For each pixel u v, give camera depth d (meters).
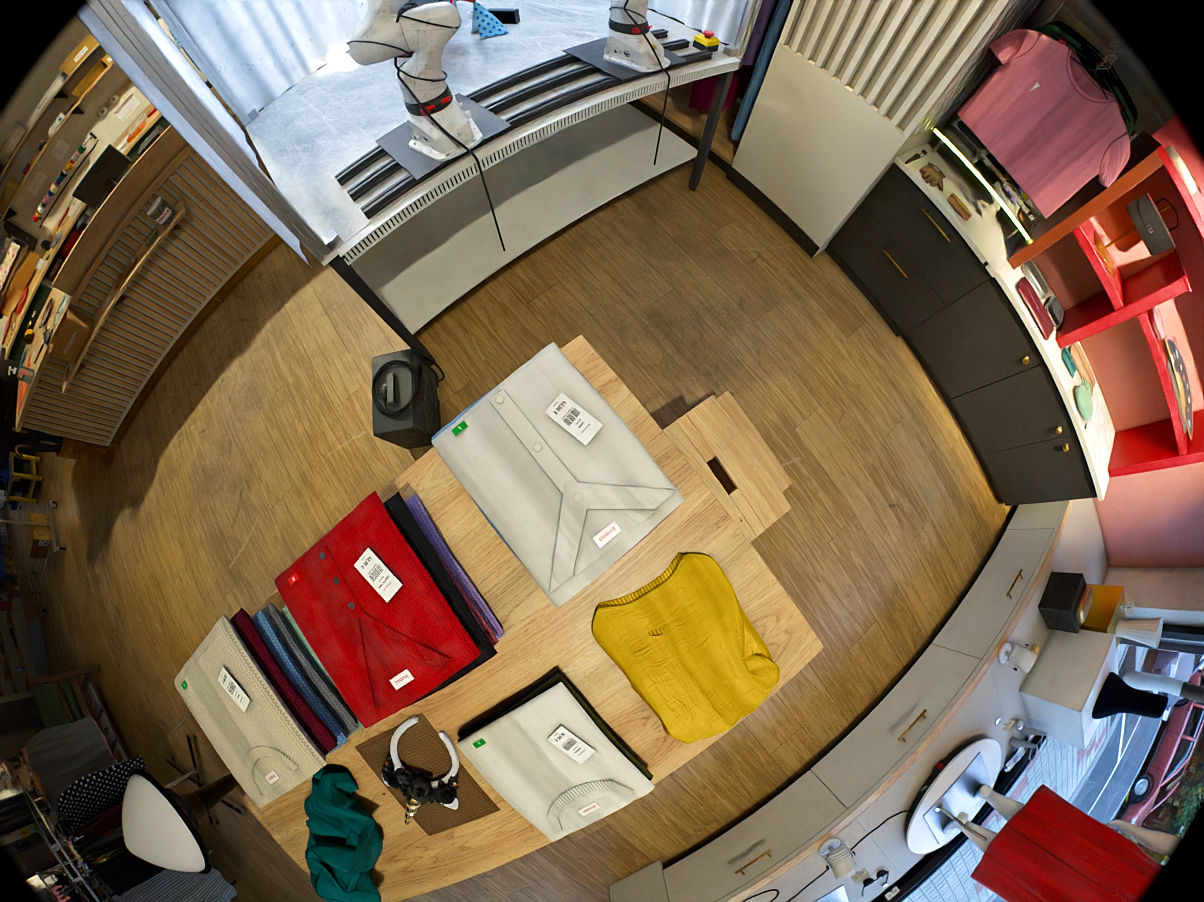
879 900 0.924
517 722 0.624
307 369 1.637
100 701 1.273
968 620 1.317
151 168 0.738
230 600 1.518
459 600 0.603
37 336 0.742
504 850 0.655
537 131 0.864
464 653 0.546
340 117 0.882
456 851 0.652
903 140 0.855
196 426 1.612
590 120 1.536
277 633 0.623
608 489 0.576
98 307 0.949
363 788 0.667
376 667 0.538
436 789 0.654
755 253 1.698
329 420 1.610
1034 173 0.532
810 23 0.726
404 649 0.542
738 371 1.632
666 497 0.574
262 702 0.476
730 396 1.364
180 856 0.268
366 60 0.495
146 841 0.227
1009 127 0.494
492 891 1.366
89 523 1.544
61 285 0.655
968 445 1.605
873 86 0.786
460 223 1.463
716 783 1.445
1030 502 1.299
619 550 0.570
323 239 0.779
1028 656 0.911
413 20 0.444
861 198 1.234
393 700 0.533
